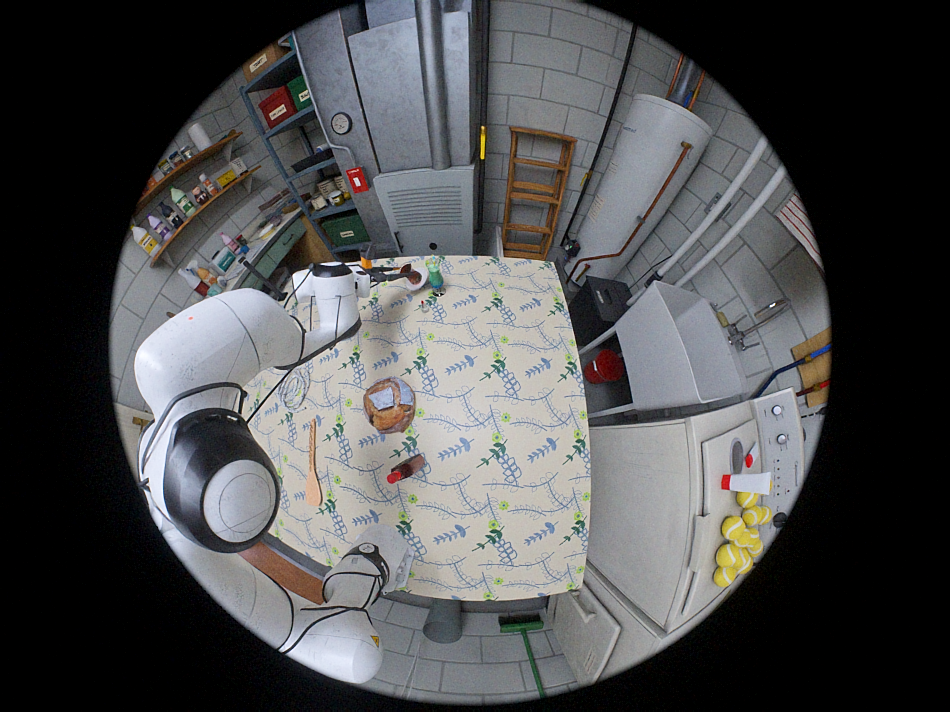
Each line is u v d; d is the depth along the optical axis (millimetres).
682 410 710
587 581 368
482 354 589
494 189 1177
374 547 268
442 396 532
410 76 268
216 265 559
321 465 424
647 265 1022
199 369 65
